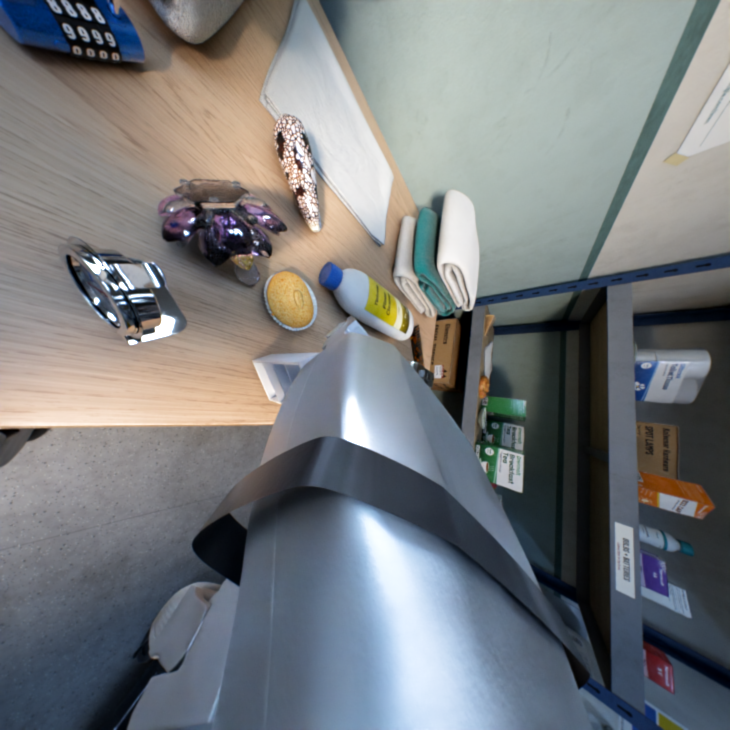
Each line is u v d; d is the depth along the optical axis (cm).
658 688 64.0
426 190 49.3
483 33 27.8
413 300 49.4
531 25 26.7
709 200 41.9
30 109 11.6
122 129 14.3
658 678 47.4
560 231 53.8
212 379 19.1
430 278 39.7
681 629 63.7
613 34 26.4
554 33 27.0
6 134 11.1
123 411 14.9
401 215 45.8
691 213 44.7
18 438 38.6
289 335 25.1
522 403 80.7
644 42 26.5
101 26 12.1
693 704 60.1
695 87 29.2
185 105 16.8
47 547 57.4
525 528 91.3
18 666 54.7
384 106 36.4
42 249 12.1
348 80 31.1
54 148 12.3
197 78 17.3
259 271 22.0
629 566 49.9
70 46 11.8
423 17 27.4
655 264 58.8
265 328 22.8
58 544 58.7
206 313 18.5
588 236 53.8
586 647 68.4
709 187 39.8
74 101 12.7
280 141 20.5
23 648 55.2
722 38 25.4
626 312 59.7
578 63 28.9
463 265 36.4
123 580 68.9
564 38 27.2
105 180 13.8
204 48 17.6
